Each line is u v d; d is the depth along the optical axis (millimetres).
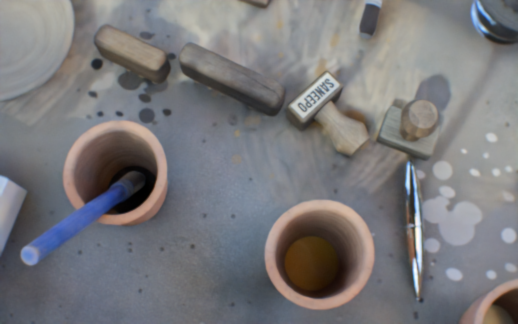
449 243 588
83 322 572
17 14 633
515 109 619
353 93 621
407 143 588
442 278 581
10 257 585
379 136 593
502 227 592
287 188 601
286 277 546
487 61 630
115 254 587
